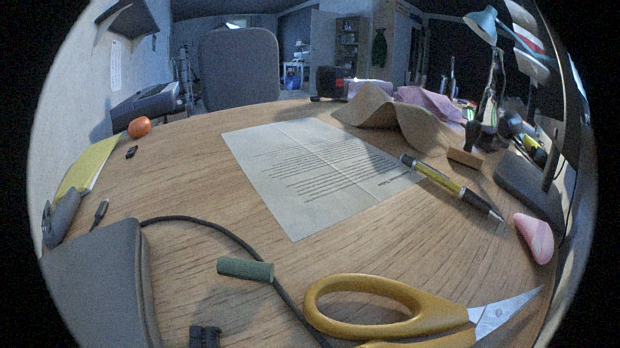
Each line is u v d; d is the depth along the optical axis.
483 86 3.407
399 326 0.073
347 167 0.221
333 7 3.916
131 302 0.060
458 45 3.496
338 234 0.142
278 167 0.216
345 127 0.333
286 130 0.311
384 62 3.428
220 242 0.130
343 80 0.466
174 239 0.127
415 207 0.168
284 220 0.152
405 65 3.579
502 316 0.062
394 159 0.243
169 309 0.083
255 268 0.100
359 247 0.132
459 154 0.240
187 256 0.117
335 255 0.127
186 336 0.072
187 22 4.614
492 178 0.218
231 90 0.807
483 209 0.152
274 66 0.891
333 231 0.144
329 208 0.165
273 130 0.310
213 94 0.762
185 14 3.906
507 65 2.557
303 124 0.337
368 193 0.183
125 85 0.775
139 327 0.051
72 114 0.231
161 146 0.265
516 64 2.296
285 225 0.147
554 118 0.063
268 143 0.268
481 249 0.123
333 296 0.103
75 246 0.067
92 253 0.072
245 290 0.103
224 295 0.098
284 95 4.435
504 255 0.113
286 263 0.121
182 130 0.322
